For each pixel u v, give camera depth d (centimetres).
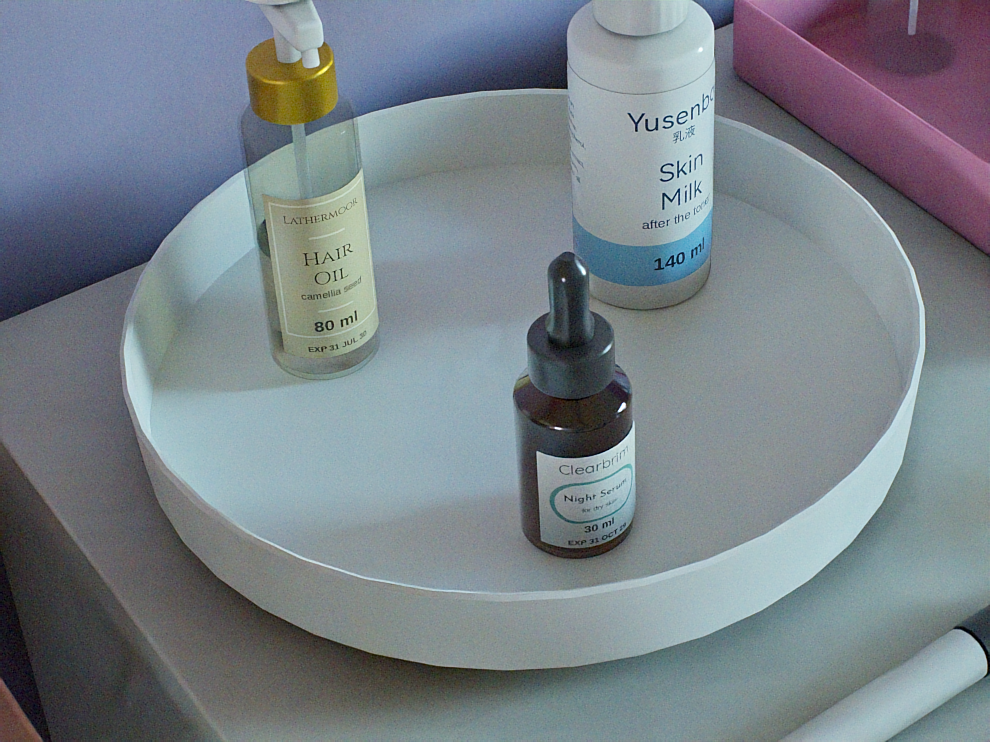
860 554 65.7
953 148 74.8
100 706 76.5
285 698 62.5
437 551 64.7
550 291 59.6
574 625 60.2
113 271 81.2
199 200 81.6
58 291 80.3
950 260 75.8
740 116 82.8
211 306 73.7
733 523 65.0
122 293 76.6
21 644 88.5
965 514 66.7
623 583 59.6
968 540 65.9
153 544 67.4
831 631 63.5
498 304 73.1
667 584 59.9
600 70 67.0
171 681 64.0
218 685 63.0
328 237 67.0
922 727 60.7
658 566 63.9
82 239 79.6
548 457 61.7
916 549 65.7
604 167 69.2
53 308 76.2
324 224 66.7
